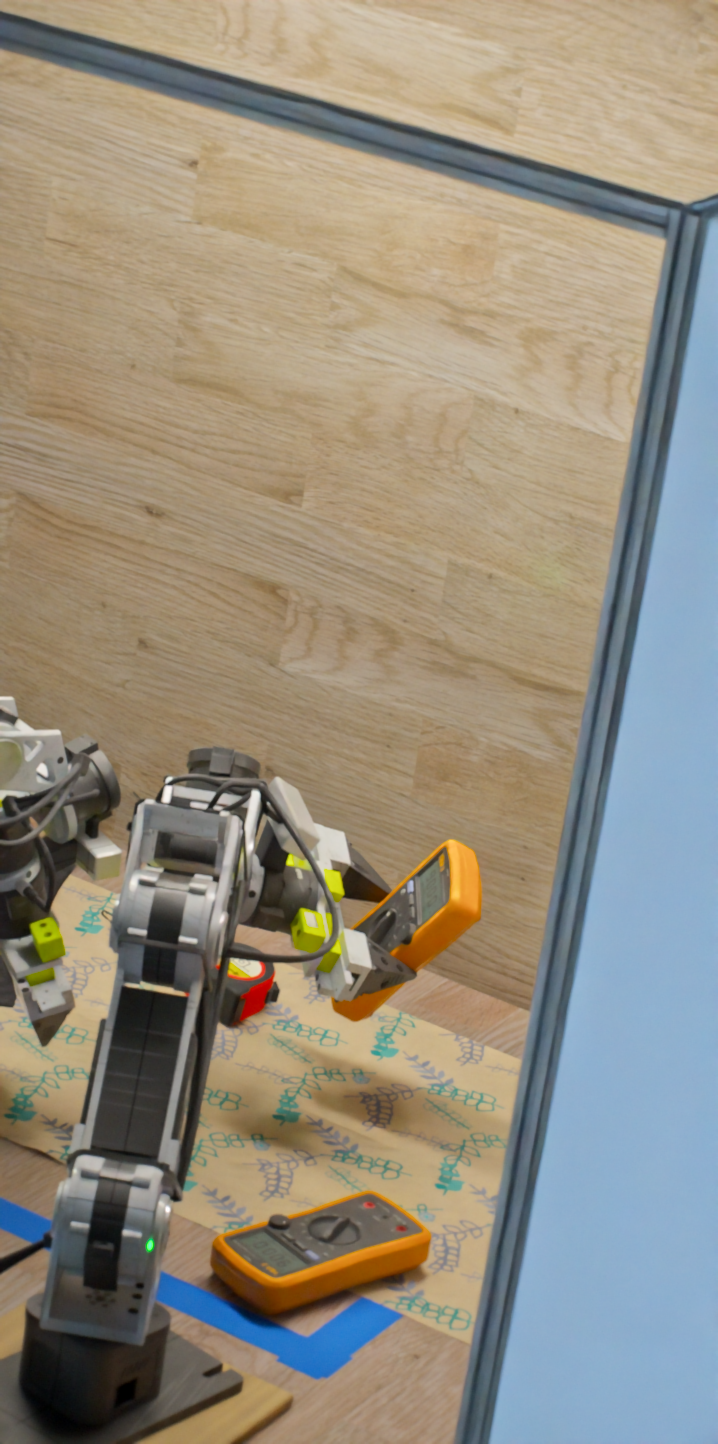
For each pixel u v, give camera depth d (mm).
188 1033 2804
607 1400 2625
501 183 2199
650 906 2392
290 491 3487
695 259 2147
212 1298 2967
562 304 3285
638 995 2424
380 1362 2915
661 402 2183
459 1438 2464
